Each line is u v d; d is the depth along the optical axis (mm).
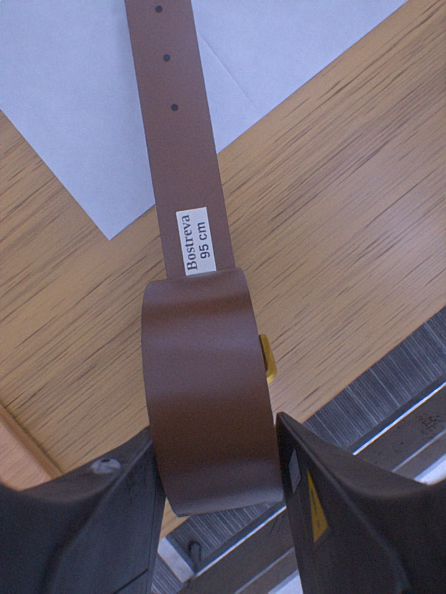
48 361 219
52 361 219
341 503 72
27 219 215
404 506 50
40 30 210
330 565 81
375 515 60
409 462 216
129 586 87
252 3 216
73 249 217
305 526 101
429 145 227
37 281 217
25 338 218
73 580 57
